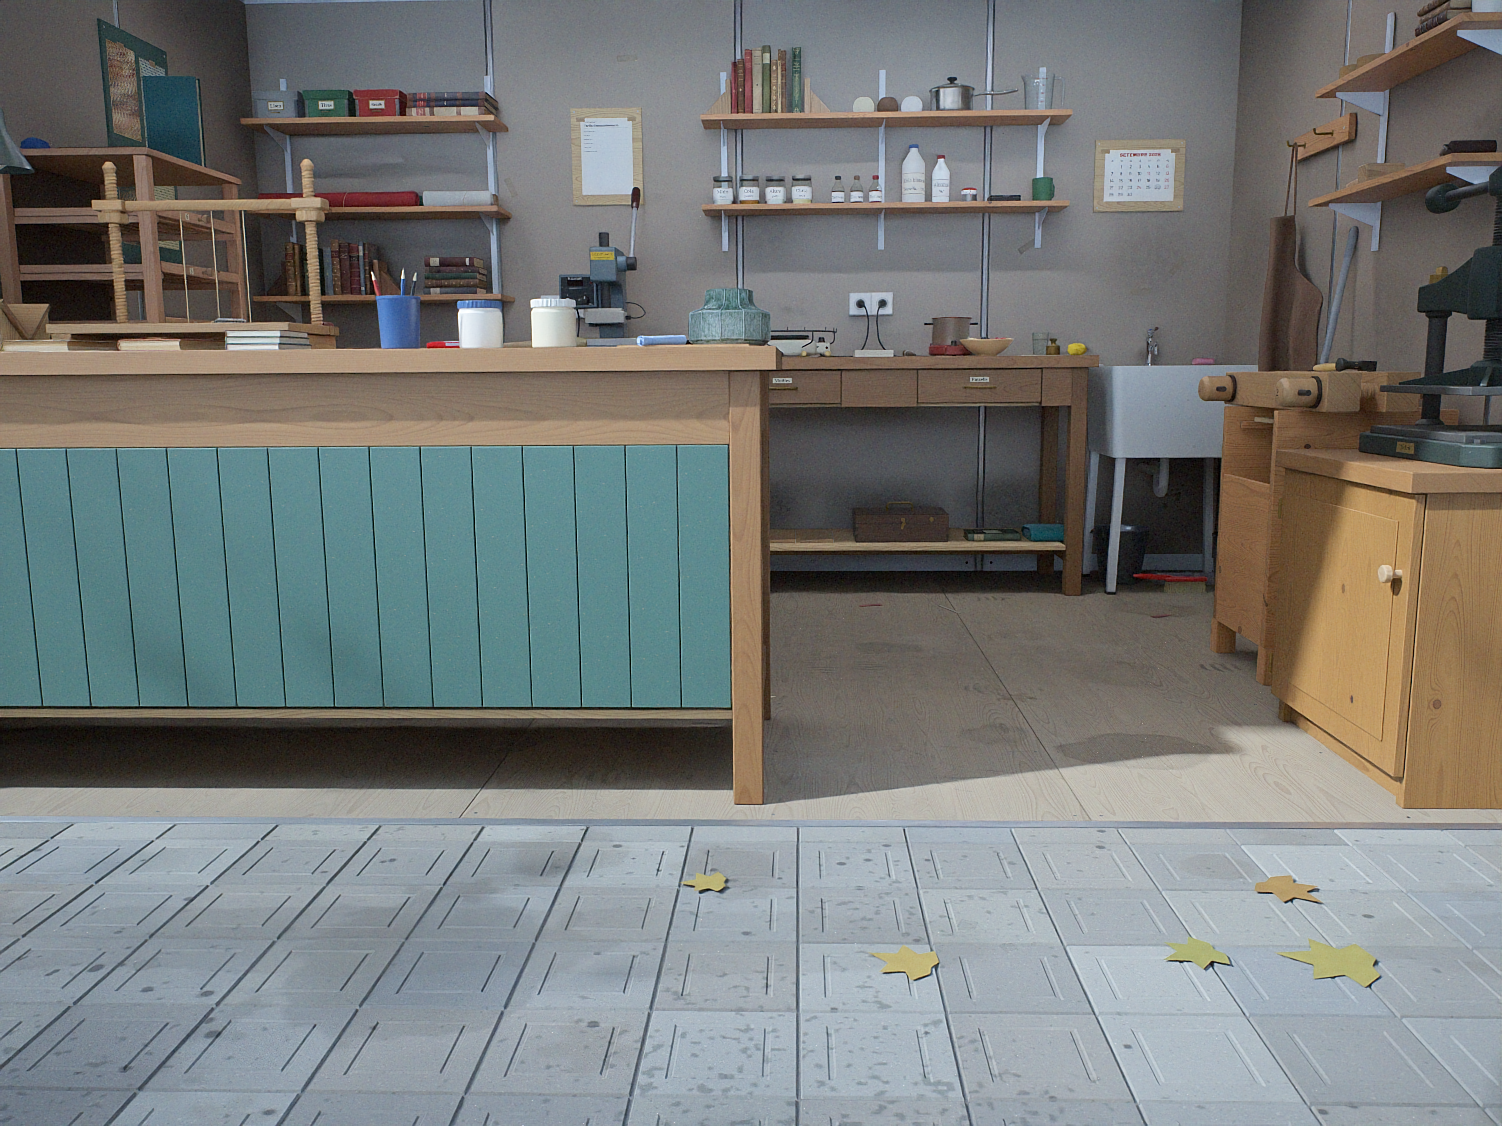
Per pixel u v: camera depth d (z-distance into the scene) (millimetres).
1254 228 4728
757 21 4918
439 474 2357
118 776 2645
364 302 5046
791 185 5015
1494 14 2898
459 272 4904
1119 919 1927
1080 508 4598
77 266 3451
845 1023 1627
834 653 3738
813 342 4796
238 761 2741
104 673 2442
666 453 2337
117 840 2283
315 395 2348
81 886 2079
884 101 4811
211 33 4685
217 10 4734
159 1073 1522
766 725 2988
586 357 2281
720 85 4961
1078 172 4972
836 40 4920
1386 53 3278
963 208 4852
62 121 3735
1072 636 3953
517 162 5035
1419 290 2797
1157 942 1849
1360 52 3834
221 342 2539
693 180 5024
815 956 1812
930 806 2428
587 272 5097
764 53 4762
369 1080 1504
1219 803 2435
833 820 2354
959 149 4972
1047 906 1983
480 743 2861
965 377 4533
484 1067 1531
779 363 2652
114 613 2422
